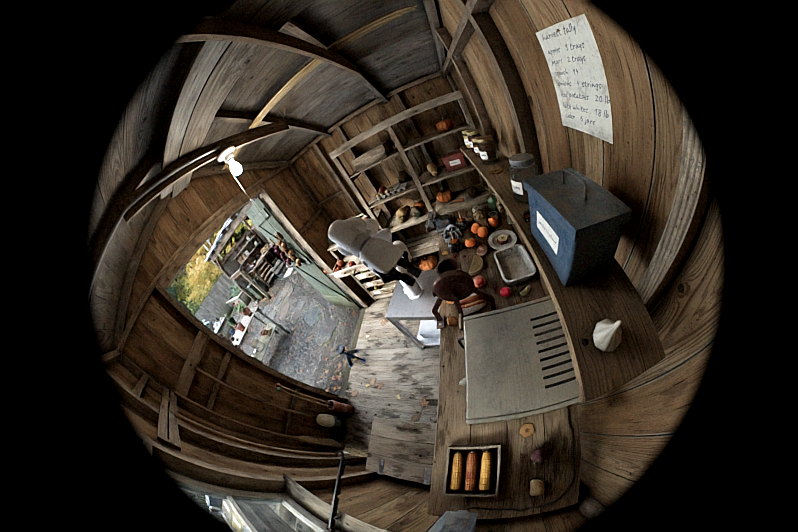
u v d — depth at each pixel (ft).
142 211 0.945
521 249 3.054
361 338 7.194
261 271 17.603
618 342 0.426
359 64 2.486
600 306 0.634
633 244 0.627
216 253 11.268
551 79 0.720
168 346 1.420
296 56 1.556
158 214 1.512
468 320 1.827
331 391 5.857
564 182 0.773
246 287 15.372
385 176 6.129
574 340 0.629
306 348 8.139
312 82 2.477
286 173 5.691
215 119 1.568
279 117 3.048
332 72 2.436
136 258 0.986
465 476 1.117
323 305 10.067
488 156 2.385
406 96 4.185
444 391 2.159
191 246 2.356
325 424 3.742
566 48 0.344
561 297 0.812
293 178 6.003
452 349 2.573
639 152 0.344
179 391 1.170
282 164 5.318
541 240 1.044
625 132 0.379
